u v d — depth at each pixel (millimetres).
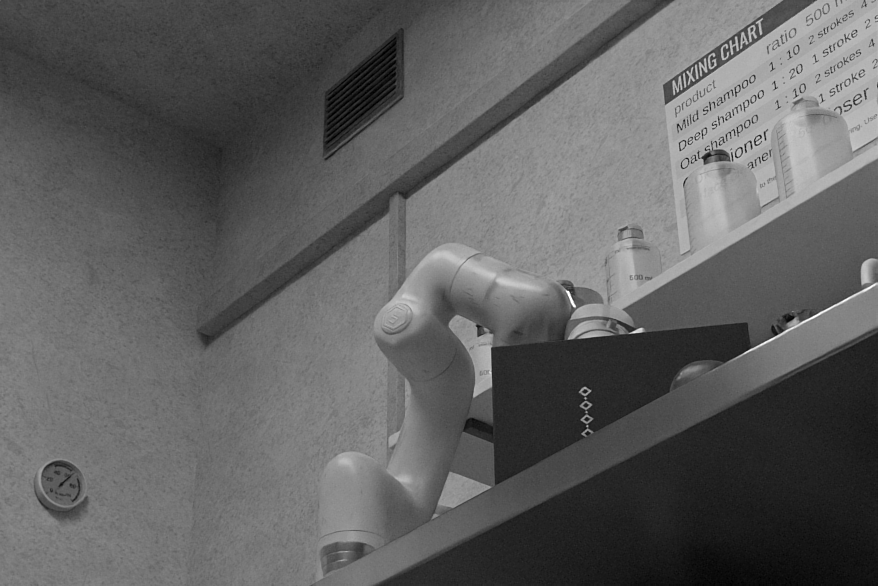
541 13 2713
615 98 2469
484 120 2684
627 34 2503
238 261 3261
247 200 3326
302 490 2769
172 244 3296
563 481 1239
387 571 1375
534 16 2727
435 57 2936
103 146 3291
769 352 1119
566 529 1293
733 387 1134
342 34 3214
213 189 3438
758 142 2182
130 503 2961
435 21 2982
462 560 1339
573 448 1243
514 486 1283
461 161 2745
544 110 2606
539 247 2485
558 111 2574
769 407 1134
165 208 3326
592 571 1361
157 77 3313
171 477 3045
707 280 1895
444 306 1932
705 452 1188
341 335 2850
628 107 2436
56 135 3224
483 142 2713
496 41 2793
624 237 2110
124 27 3192
